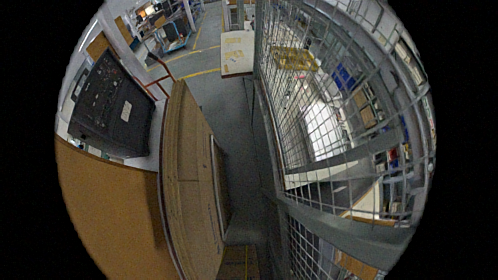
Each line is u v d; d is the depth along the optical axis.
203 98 1.765
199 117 0.608
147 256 0.264
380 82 0.069
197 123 0.565
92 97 0.176
